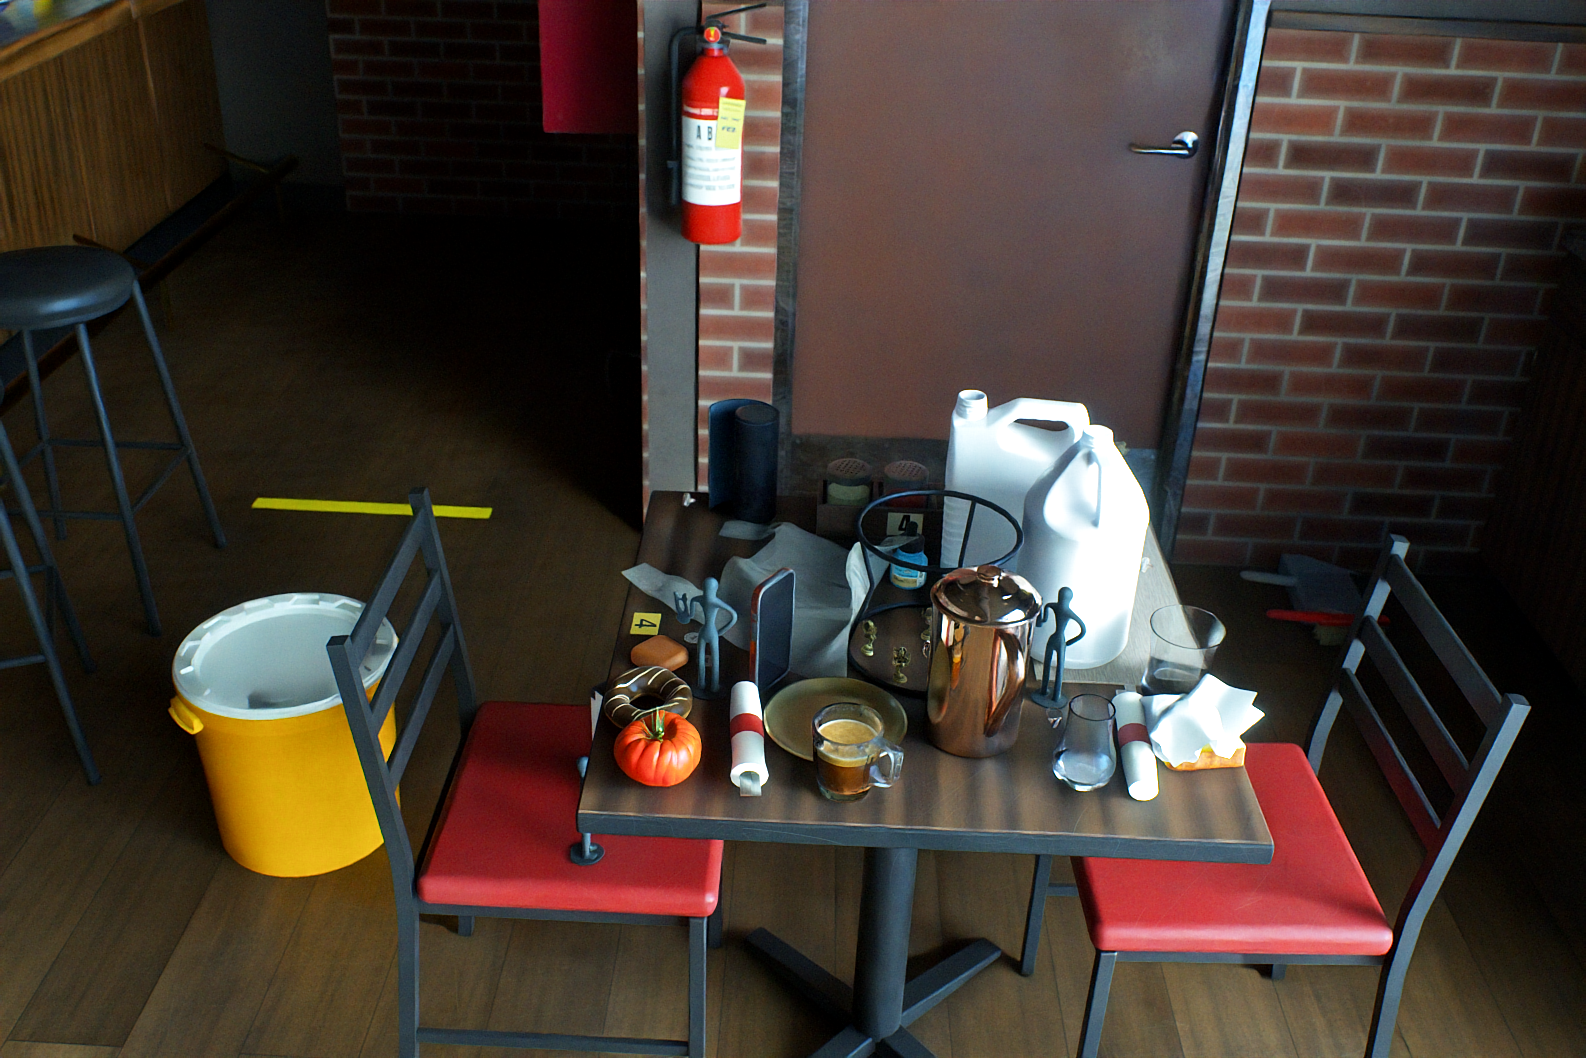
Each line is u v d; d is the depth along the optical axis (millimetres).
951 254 3370
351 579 3438
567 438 4132
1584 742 3039
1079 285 3396
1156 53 3143
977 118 3221
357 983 2362
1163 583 2068
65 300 2913
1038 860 2307
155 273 4560
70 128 4532
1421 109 3091
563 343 4738
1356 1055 2299
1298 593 3443
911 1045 2230
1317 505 3544
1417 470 3492
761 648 1775
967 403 1943
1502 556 3392
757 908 2543
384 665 2504
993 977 2421
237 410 4220
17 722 2921
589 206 5836
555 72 3382
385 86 5635
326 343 4675
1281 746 2207
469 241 5593
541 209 5848
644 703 1784
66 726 2916
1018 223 3331
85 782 2769
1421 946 2511
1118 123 3217
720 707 1783
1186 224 3319
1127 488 1813
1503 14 3008
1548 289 3269
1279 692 3163
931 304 3429
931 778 1677
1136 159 3253
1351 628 2122
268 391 4341
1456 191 3172
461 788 2059
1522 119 3094
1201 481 3524
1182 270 3370
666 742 1617
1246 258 3258
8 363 4240
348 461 3964
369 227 5703
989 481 1946
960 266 3383
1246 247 3246
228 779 2475
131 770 2805
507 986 2368
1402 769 1932
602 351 4691
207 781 2545
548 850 1955
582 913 1944
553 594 3411
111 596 3338
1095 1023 1945
